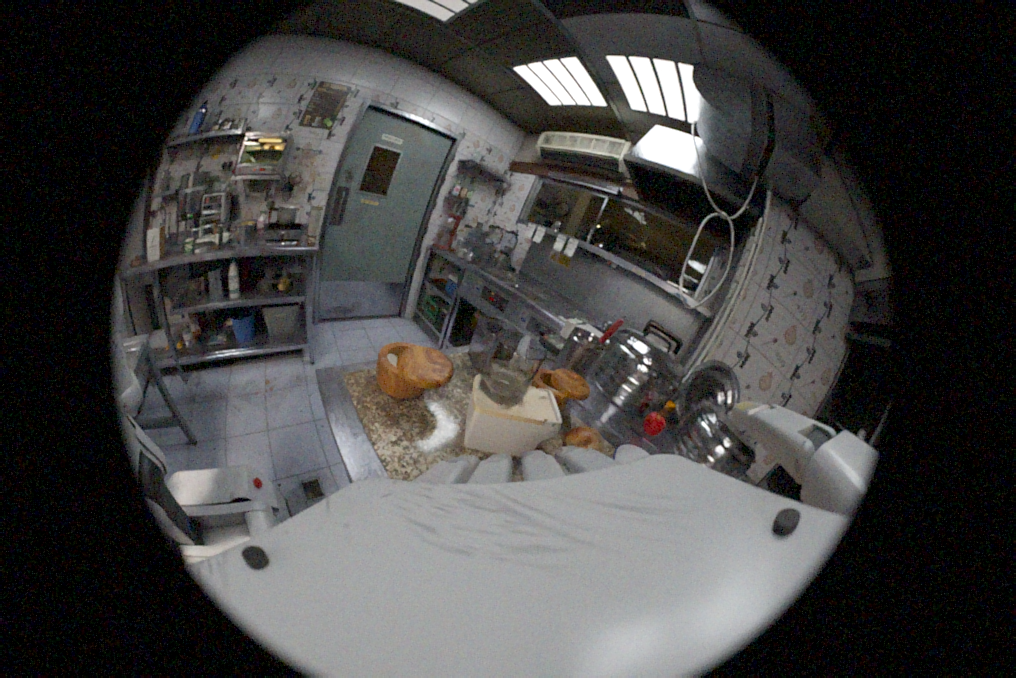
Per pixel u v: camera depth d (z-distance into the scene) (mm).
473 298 1772
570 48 510
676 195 1233
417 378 360
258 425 739
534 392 416
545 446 449
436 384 375
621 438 565
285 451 751
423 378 364
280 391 1012
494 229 2447
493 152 1976
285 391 1038
